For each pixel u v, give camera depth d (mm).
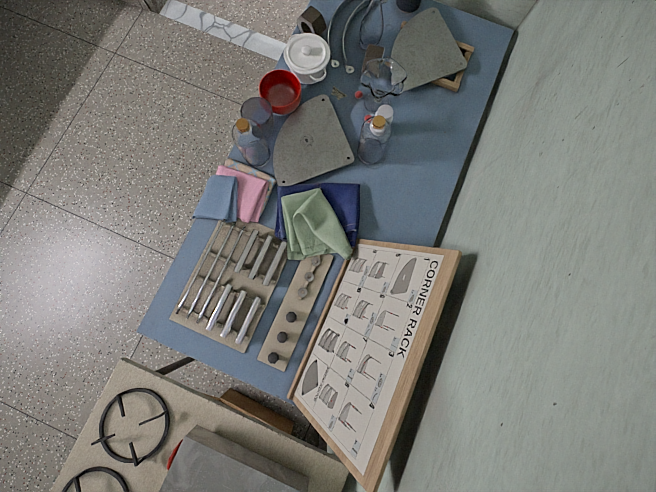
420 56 1013
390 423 579
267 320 885
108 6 1928
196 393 845
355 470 593
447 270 627
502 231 587
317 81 967
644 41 416
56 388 1539
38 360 1560
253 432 824
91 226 1684
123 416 792
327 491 802
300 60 955
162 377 851
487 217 683
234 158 969
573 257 378
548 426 313
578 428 282
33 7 1919
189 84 1841
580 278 353
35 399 1529
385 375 633
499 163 748
